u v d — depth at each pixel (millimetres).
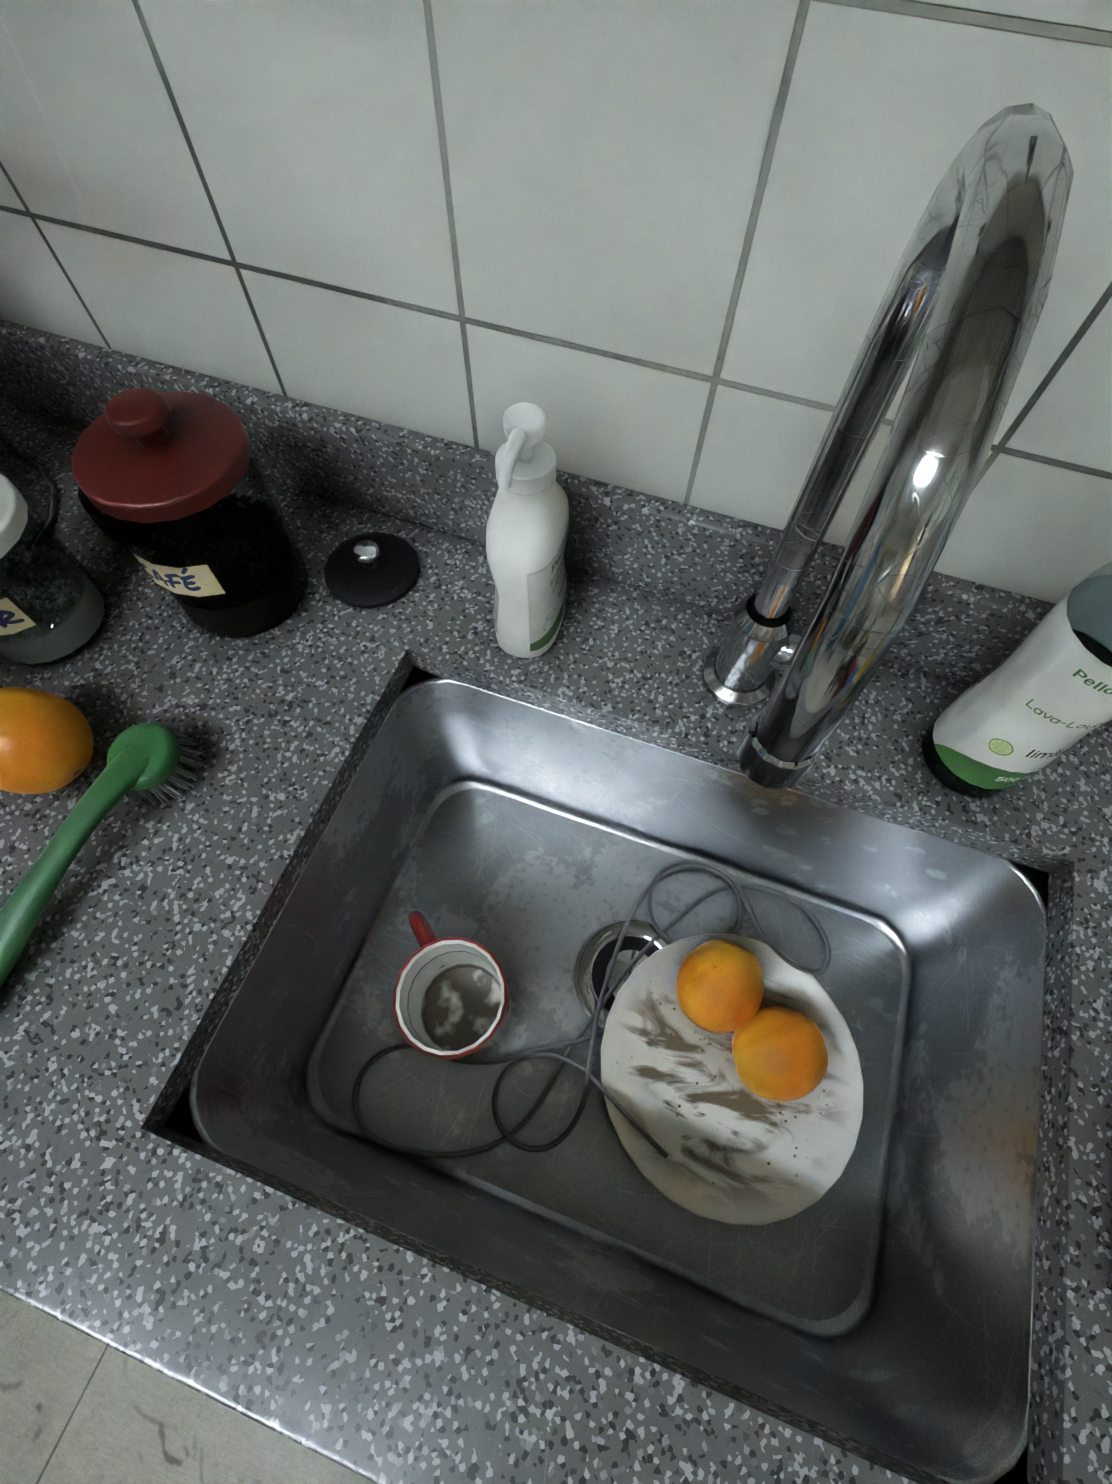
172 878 419
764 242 312
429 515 535
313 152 347
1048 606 422
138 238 427
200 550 486
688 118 284
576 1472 303
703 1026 513
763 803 507
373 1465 303
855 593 160
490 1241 403
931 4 235
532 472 373
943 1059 494
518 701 508
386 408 476
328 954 521
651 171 304
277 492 565
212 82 336
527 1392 314
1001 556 408
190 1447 948
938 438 142
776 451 400
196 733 464
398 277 389
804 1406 343
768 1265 486
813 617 175
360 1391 314
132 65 342
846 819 486
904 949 584
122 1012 385
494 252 358
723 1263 487
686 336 361
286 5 299
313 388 483
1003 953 470
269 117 340
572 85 288
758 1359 383
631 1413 312
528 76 290
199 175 378
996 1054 442
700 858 618
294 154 351
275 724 468
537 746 555
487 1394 314
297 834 433
